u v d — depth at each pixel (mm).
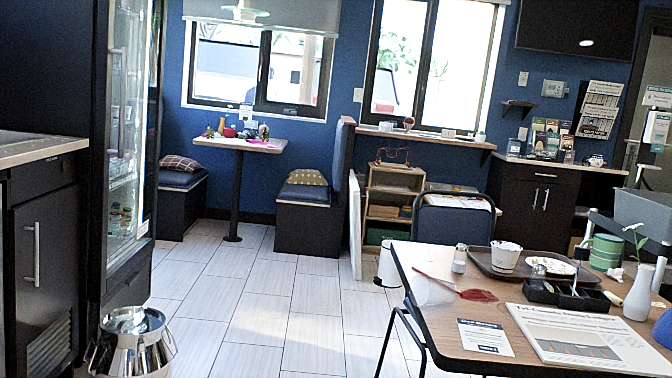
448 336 1060
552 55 4159
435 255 1597
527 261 1571
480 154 4312
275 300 2914
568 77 4196
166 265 3234
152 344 1857
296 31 4047
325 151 4284
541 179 3975
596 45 4042
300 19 4019
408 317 2897
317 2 4003
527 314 1201
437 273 1435
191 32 4218
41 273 1622
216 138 3788
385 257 3286
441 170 4334
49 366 1747
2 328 1478
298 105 4385
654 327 1182
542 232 4061
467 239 2089
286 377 2168
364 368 2310
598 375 983
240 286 3050
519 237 4066
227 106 4344
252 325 2588
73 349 1916
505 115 4250
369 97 4382
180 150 4261
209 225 4186
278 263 3508
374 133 4021
